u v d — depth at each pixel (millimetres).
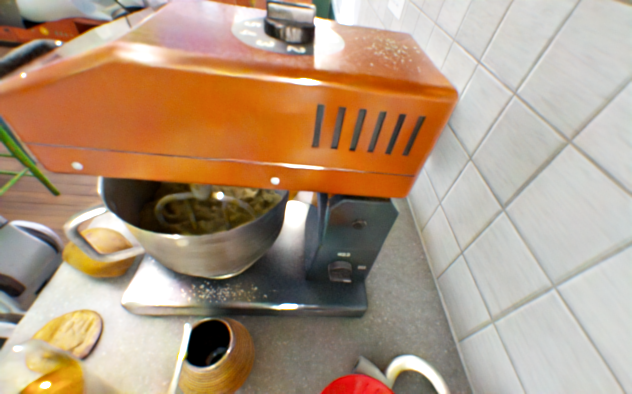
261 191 441
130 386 349
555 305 290
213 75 184
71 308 400
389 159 244
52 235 766
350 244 359
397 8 821
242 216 400
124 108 199
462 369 418
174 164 238
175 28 205
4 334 874
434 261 529
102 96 192
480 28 442
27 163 1415
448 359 425
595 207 260
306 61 198
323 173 253
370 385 317
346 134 223
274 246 468
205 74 183
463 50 482
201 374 288
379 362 408
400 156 242
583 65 280
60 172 241
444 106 207
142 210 379
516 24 370
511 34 377
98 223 501
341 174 255
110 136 215
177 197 331
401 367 391
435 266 524
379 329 442
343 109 210
